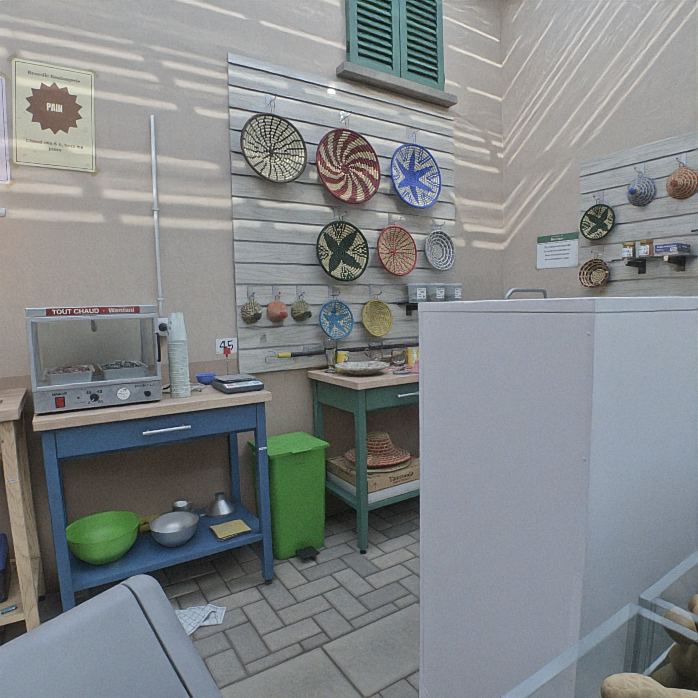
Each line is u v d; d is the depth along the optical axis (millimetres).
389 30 2603
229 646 1607
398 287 2790
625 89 2487
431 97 2763
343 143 2475
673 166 2307
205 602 1862
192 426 1761
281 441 2302
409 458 2544
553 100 2865
